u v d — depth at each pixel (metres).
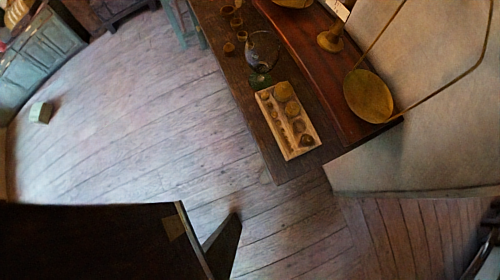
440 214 1.160
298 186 1.259
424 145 0.414
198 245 0.393
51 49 1.230
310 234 1.192
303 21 0.494
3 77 0.881
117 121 1.382
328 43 0.457
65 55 1.447
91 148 1.342
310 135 0.414
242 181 1.274
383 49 0.425
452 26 0.187
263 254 1.173
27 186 1.273
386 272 1.097
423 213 1.176
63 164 1.318
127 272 0.134
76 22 1.330
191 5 0.557
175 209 0.372
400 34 0.341
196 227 1.215
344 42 0.477
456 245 1.071
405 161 0.516
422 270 1.064
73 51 1.487
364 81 0.418
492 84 0.148
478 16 0.110
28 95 1.424
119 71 1.485
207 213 1.234
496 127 0.165
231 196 1.255
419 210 1.185
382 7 0.342
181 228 0.349
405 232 1.156
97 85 1.468
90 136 1.373
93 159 1.321
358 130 0.423
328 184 1.257
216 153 1.313
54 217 0.081
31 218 0.060
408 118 0.446
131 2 1.380
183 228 0.361
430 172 0.413
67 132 1.382
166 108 1.390
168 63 1.476
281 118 0.433
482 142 0.214
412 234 1.147
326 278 1.120
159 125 1.363
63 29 1.152
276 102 0.441
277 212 1.229
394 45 0.380
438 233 1.124
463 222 1.115
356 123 0.426
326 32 0.469
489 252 0.763
